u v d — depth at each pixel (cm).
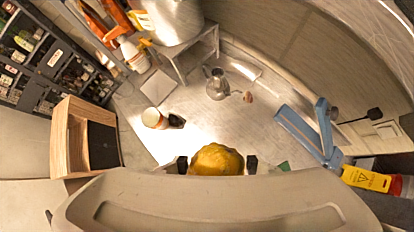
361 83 19.6
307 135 38.7
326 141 28.6
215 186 7.4
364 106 22.0
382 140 20.1
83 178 98.3
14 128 48.7
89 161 85.8
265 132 44.9
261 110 47.5
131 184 7.1
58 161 63.1
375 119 19.1
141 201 5.8
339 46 19.3
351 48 17.0
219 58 56.4
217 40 45.7
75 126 96.3
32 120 75.9
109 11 41.6
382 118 17.9
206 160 11.4
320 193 5.3
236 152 13.1
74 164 84.2
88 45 113.6
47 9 47.6
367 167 76.4
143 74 58.4
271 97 48.6
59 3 16.1
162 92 53.7
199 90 52.3
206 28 37.7
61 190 65.3
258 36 37.2
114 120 143.8
